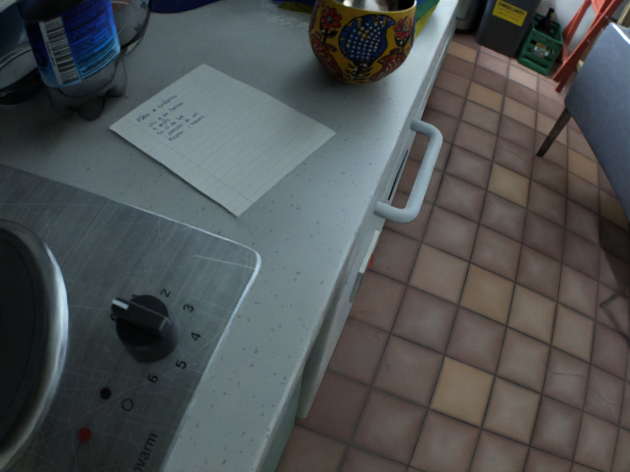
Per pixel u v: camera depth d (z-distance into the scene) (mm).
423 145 1535
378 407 1177
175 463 234
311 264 285
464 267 1357
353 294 734
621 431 1205
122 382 243
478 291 1331
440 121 1597
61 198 285
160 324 226
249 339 264
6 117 321
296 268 283
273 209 298
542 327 1309
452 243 1385
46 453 222
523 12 1583
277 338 266
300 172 312
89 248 272
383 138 332
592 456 1169
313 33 311
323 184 309
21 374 225
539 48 1719
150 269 270
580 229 1478
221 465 236
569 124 1717
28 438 221
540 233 1444
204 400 248
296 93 344
